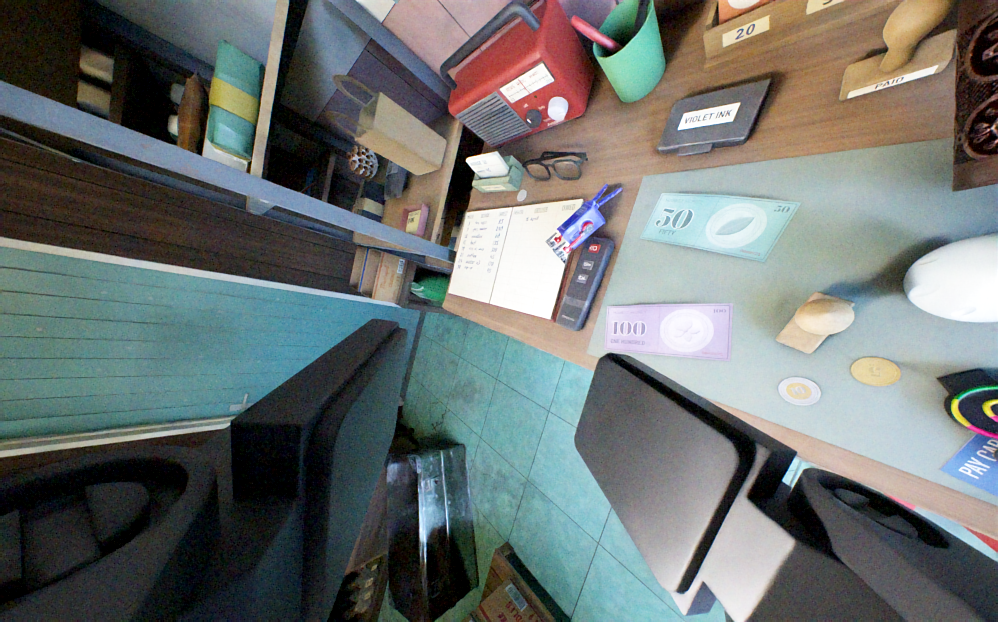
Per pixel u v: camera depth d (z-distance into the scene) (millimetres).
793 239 260
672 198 337
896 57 212
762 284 272
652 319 335
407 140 615
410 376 2295
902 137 224
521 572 1314
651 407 51
